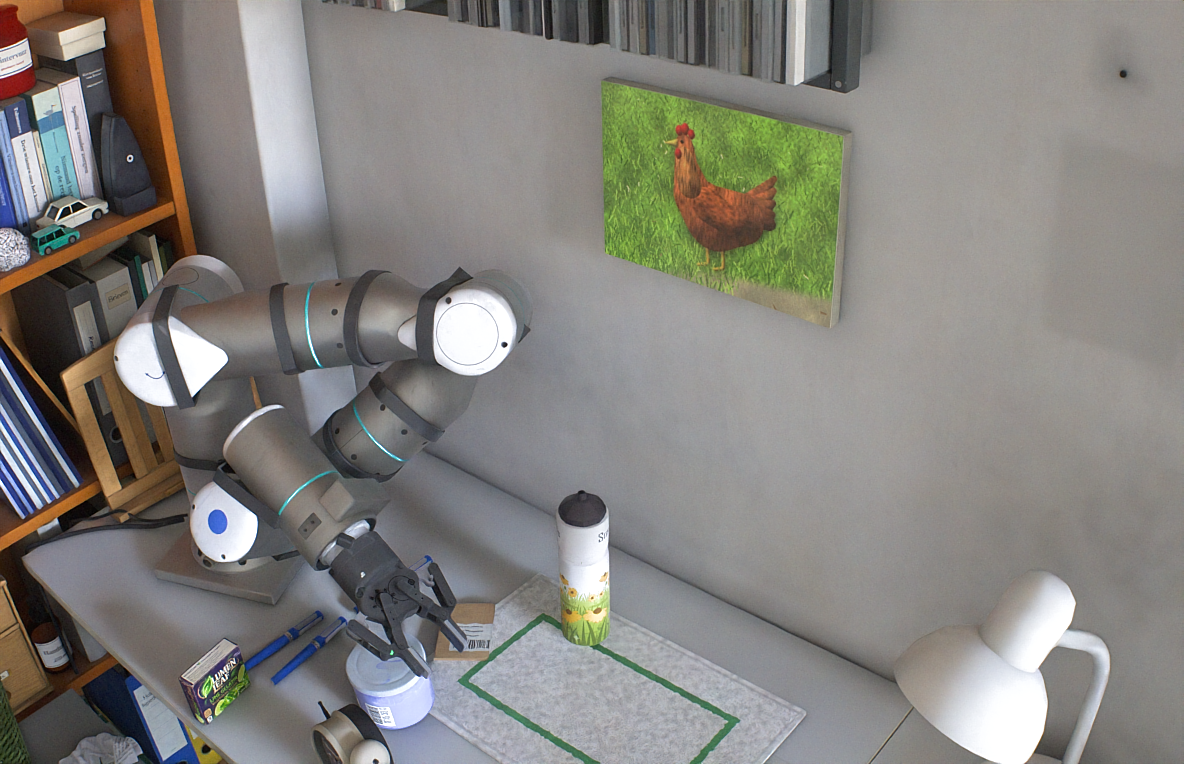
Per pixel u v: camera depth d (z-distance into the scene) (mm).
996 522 1203
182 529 1688
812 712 1363
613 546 1653
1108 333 1024
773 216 1197
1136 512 1082
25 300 1732
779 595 1474
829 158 1123
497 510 1717
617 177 1313
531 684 1413
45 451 1641
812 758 1301
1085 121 950
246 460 1336
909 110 1062
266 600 1543
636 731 1344
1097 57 916
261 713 1375
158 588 1573
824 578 1408
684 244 1291
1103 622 1162
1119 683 1179
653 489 1542
